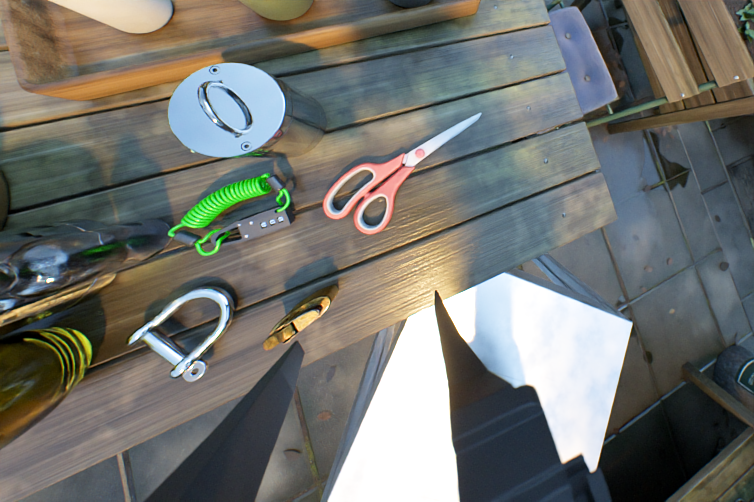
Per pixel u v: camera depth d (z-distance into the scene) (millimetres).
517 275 401
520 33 348
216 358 229
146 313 223
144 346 231
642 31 580
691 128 1344
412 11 280
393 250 284
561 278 594
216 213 229
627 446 1030
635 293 1136
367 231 261
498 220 305
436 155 299
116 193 229
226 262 240
